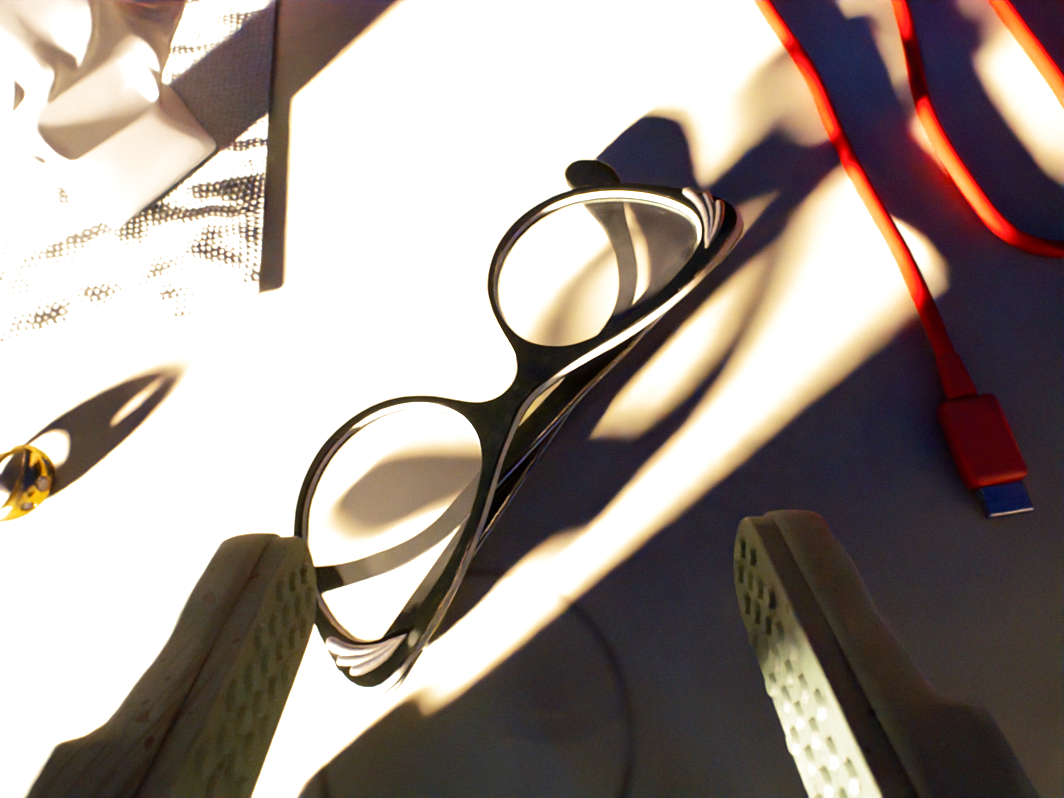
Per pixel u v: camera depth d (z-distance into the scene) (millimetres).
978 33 195
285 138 220
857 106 192
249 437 178
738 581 108
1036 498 144
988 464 143
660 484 157
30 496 174
